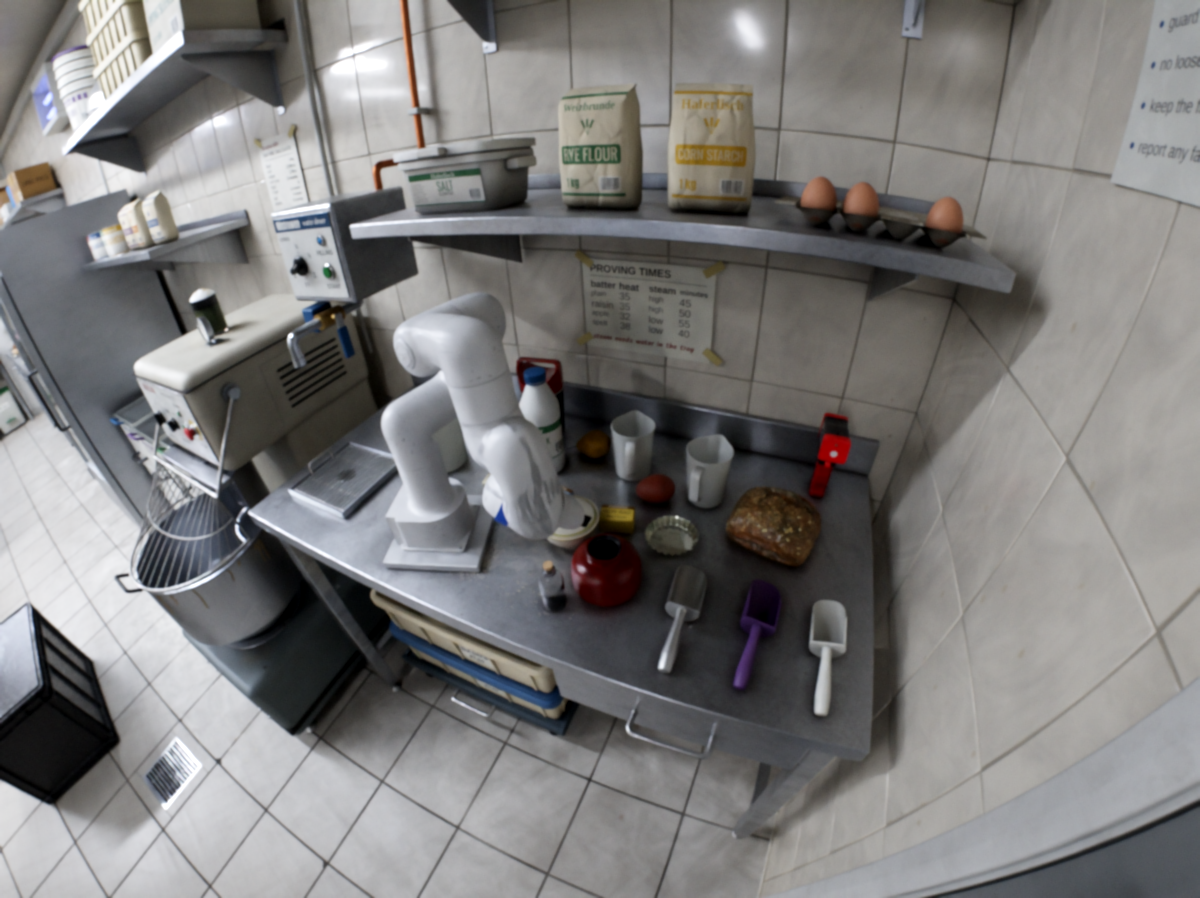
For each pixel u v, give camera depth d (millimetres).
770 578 780
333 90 919
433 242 756
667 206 616
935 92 570
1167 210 223
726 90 478
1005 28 468
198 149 1183
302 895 887
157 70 780
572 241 964
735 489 972
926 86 570
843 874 530
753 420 1029
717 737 644
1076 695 261
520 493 556
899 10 519
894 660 694
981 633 443
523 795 1200
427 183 636
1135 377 266
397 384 1450
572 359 1143
